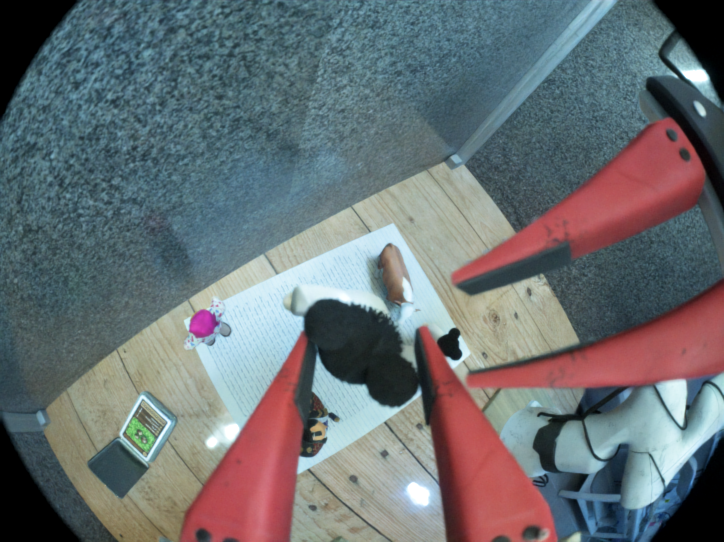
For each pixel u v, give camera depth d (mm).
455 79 327
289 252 492
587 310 604
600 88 329
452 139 566
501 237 669
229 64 136
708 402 116
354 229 546
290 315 458
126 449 273
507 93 481
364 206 570
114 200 155
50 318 156
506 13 212
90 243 160
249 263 464
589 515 1044
